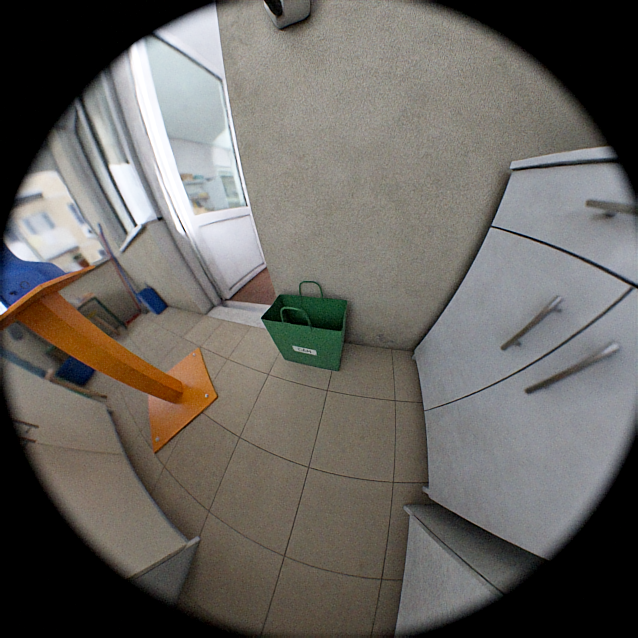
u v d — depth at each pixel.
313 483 0.305
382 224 0.325
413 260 0.370
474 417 0.197
